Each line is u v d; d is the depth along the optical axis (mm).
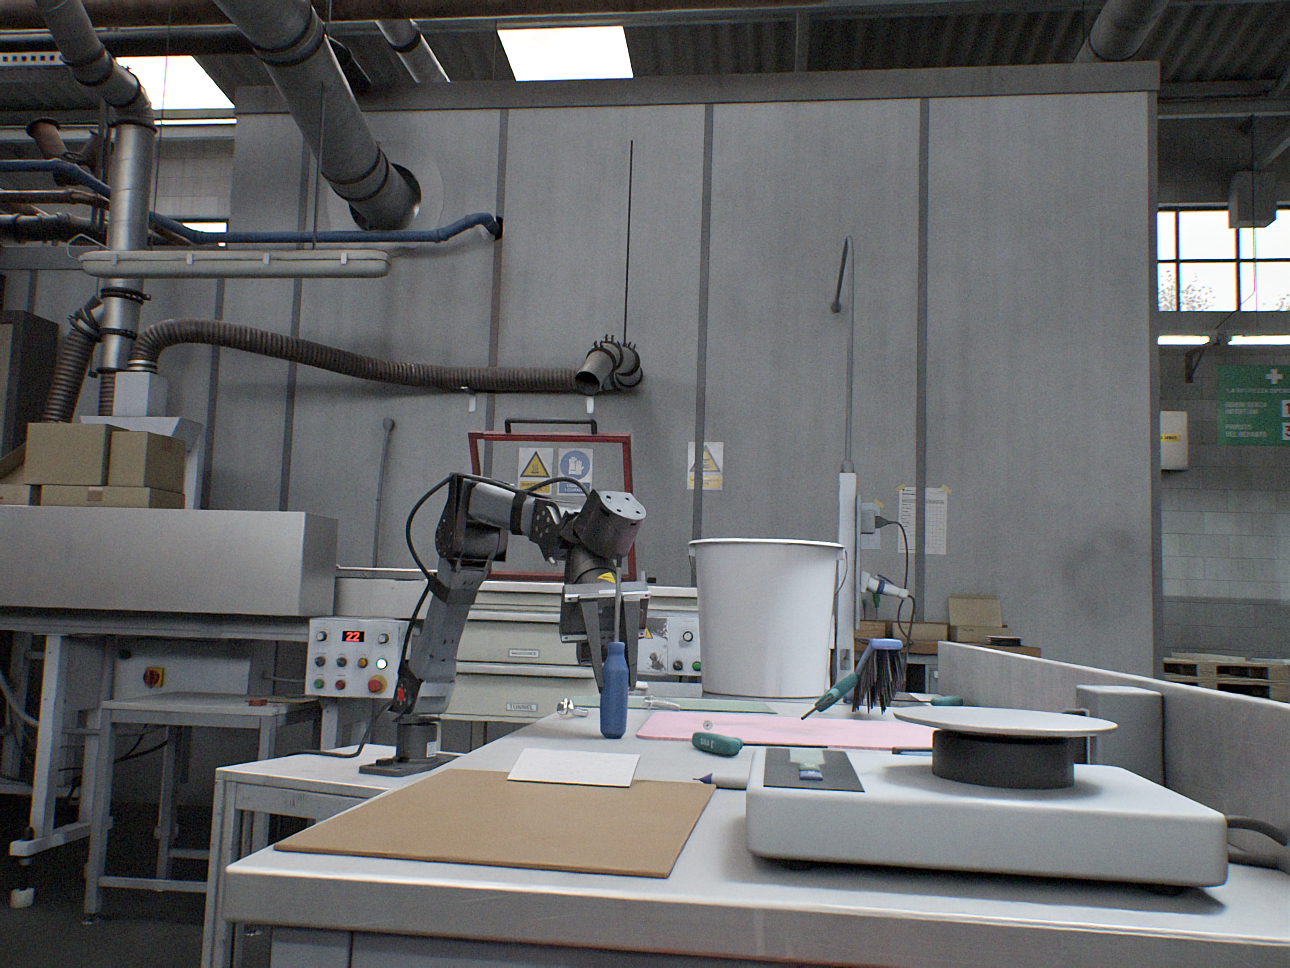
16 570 3447
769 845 609
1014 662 1403
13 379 5039
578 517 1322
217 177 11063
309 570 3386
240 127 5470
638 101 5214
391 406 5223
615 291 5145
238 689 3807
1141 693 869
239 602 3346
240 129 5468
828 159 5083
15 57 5082
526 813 739
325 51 4301
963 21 8855
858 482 4914
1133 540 4743
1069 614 4745
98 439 3469
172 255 4311
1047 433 4834
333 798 1512
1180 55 9123
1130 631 4707
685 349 5074
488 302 5216
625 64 9628
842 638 3787
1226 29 8840
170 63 9940
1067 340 4865
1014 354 4887
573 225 5203
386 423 5162
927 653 4183
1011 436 4852
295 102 4415
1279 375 9607
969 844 596
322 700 3370
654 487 5026
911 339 4950
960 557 4825
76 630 3562
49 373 5249
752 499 4965
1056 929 535
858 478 4916
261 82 10166
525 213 5239
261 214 5408
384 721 5070
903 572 4849
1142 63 4938
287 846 626
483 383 5074
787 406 4988
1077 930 534
